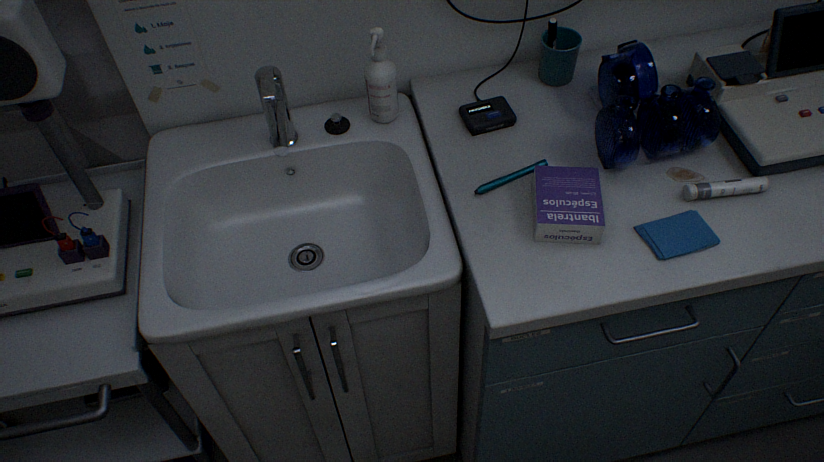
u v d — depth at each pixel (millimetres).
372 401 1332
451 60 1284
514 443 1356
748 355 1258
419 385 1322
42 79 903
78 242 1066
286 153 1105
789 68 1170
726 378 1230
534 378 1136
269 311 1001
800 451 1698
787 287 1072
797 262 998
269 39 1167
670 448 1714
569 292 979
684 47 1327
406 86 1309
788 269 999
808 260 1000
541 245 1035
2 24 834
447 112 1232
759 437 1724
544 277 997
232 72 1202
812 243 1019
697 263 1003
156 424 1307
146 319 999
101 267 1069
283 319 1010
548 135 1185
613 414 1348
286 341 1081
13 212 1063
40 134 1275
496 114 1180
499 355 1043
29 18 869
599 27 1298
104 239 1075
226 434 1291
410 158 1193
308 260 1226
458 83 1283
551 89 1262
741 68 1148
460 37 1248
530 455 1432
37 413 1330
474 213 1079
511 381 1126
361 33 1197
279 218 1287
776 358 1300
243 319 994
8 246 1092
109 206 1150
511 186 1113
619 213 1069
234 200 1262
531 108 1231
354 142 1227
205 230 1255
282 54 1196
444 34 1235
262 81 1083
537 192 1042
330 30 1179
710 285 986
